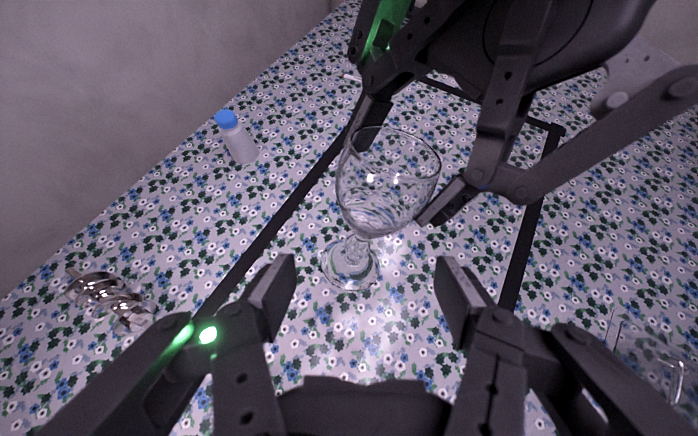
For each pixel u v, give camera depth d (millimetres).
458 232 484
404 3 128
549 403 71
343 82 662
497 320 74
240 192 511
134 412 58
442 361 389
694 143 597
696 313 429
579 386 69
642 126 75
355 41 133
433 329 408
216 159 545
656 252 475
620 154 577
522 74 87
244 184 519
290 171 536
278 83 654
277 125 591
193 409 356
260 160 547
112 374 61
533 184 98
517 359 63
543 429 356
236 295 424
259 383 53
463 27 99
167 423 68
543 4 77
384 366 384
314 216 491
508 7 88
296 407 54
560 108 638
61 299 415
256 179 525
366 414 53
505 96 92
